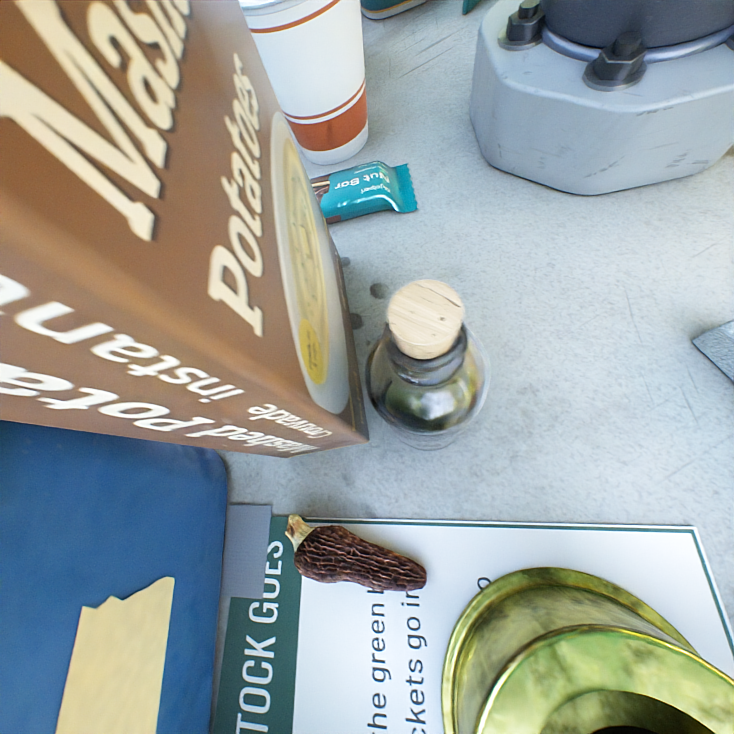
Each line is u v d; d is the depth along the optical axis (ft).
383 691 0.384
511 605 0.355
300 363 0.235
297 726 0.390
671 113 0.443
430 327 0.188
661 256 0.510
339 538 0.407
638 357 0.462
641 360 0.460
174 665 0.353
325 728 0.383
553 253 0.553
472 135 0.700
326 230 0.523
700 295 0.475
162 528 0.361
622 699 0.336
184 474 0.410
